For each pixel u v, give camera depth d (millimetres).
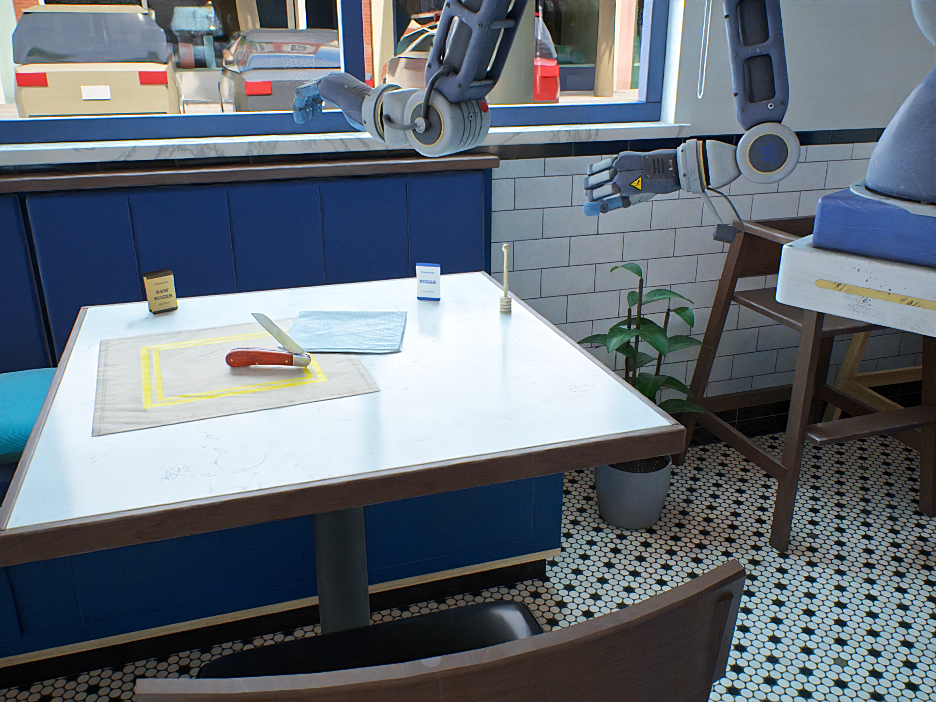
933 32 543
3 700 1518
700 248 2219
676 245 2192
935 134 551
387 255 1889
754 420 2493
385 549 1634
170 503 763
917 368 2500
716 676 601
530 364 1087
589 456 881
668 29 2040
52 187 1604
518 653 489
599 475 2034
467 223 1923
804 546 1972
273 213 1778
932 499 2071
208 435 893
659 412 947
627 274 2176
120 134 1742
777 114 933
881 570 1882
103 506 758
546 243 2071
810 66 2131
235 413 944
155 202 1697
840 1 2093
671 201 2141
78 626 1491
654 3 2007
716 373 2384
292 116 1837
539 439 882
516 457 852
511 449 862
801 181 2246
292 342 1062
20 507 756
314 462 836
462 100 846
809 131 2199
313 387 1014
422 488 829
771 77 938
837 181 2283
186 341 1171
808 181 2253
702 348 2214
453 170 1900
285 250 1812
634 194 1010
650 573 1874
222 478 806
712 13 1997
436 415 940
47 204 1636
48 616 1467
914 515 2099
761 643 1656
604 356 2243
